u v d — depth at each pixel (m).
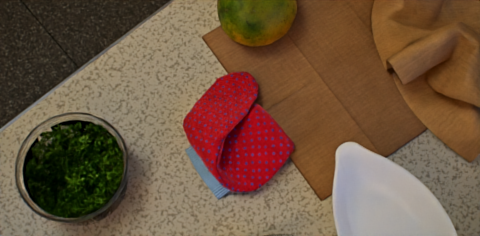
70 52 1.562
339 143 0.685
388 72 0.712
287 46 0.723
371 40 0.725
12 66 1.551
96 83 0.713
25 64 1.552
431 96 0.698
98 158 0.641
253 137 0.671
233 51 0.721
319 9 0.738
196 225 0.660
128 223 0.661
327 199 0.669
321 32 0.729
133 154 0.685
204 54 0.724
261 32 0.679
